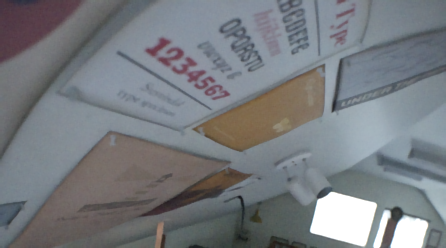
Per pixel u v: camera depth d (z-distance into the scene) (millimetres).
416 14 180
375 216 4693
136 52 164
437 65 329
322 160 1488
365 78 350
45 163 272
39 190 338
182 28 155
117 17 125
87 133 258
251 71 250
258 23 171
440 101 727
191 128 372
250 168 905
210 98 287
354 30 210
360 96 441
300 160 987
